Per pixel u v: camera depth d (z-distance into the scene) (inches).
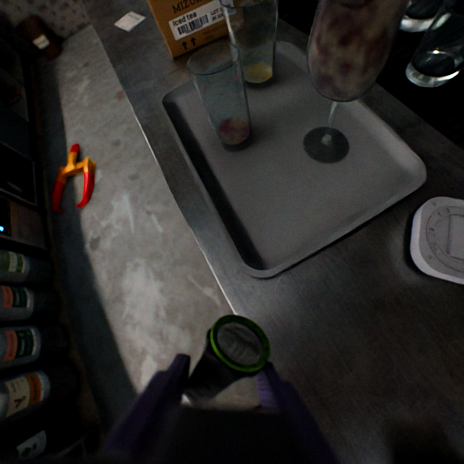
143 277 51.76
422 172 10.92
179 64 19.18
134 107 18.37
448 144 11.93
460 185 11.08
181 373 5.44
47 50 97.60
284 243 12.05
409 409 8.62
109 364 46.80
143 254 53.58
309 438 3.20
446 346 9.04
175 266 51.04
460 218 9.39
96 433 42.55
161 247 53.18
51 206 66.15
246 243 12.43
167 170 15.26
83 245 58.31
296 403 4.31
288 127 14.27
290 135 14.04
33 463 2.05
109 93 78.80
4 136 63.40
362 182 12.18
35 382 38.43
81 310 52.42
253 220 12.78
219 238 13.02
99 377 46.25
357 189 12.12
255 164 13.86
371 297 10.46
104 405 44.02
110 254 55.53
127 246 55.18
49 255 60.26
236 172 13.94
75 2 98.22
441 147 11.96
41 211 64.34
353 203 11.93
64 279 56.35
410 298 10.01
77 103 82.12
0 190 51.91
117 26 25.03
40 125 83.91
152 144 16.36
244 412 2.03
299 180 12.97
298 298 11.21
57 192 64.84
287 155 13.63
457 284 9.70
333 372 9.77
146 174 60.96
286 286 11.51
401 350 9.40
